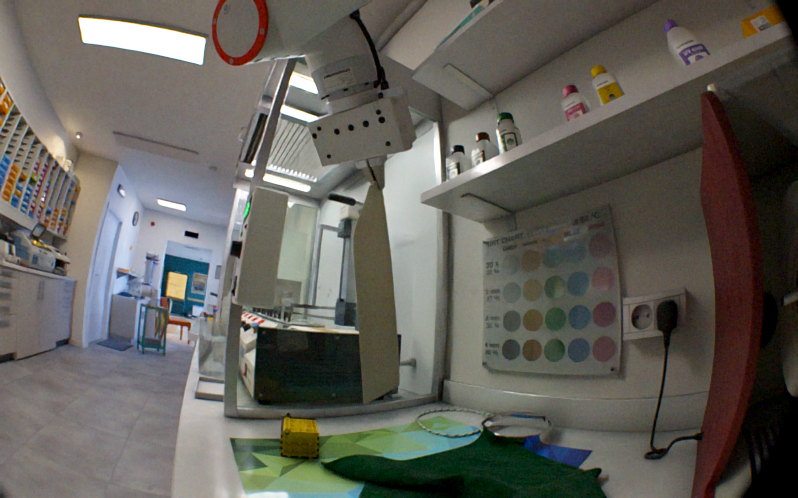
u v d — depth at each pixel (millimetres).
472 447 338
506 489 183
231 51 217
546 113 559
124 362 2490
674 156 290
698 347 200
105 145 2627
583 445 263
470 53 585
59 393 999
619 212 388
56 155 2067
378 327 363
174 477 173
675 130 238
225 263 1360
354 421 477
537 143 366
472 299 655
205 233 5687
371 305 360
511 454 292
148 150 2783
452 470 273
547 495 153
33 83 1157
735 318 83
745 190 64
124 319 3545
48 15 705
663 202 311
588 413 324
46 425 566
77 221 2577
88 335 2451
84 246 2589
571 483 162
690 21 201
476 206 582
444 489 226
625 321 310
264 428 384
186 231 5426
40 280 1523
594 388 344
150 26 1233
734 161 70
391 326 383
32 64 1013
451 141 845
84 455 601
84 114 1971
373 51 310
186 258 11166
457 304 692
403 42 1290
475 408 534
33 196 1555
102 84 1650
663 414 203
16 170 1158
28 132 1270
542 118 568
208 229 5743
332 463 273
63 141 2157
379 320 367
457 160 586
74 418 858
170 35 1357
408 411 551
